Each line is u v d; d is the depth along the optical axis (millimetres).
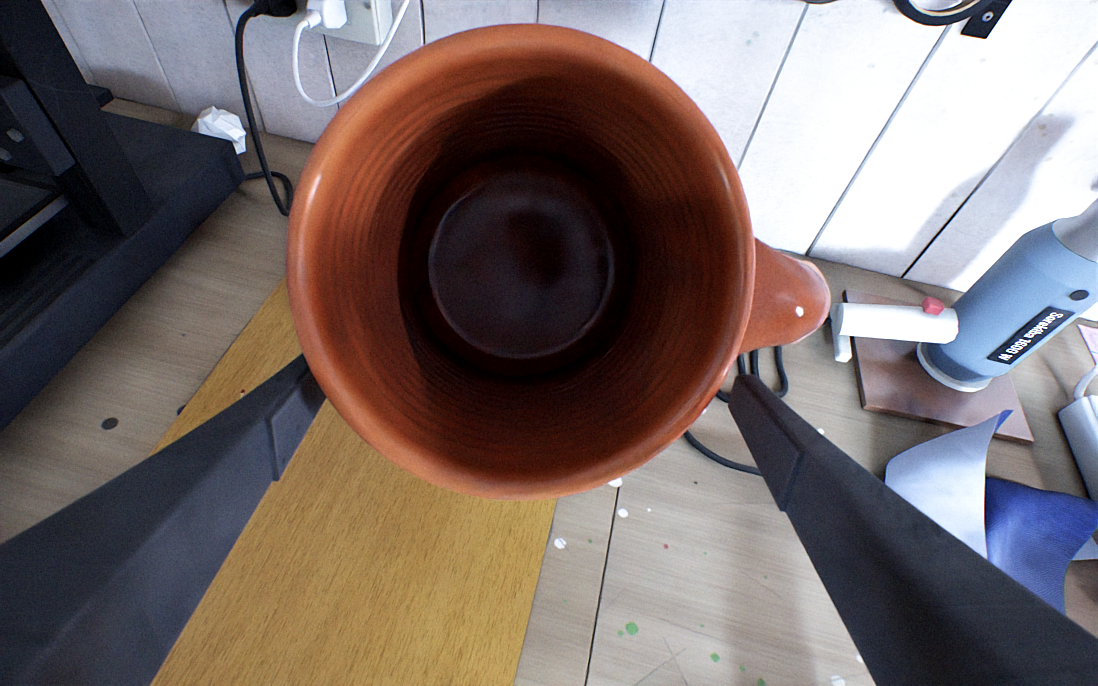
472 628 381
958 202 566
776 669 384
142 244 506
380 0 527
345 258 117
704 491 460
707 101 550
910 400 526
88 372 475
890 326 526
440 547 412
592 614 395
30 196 471
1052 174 525
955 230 589
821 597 416
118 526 67
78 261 468
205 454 82
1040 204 548
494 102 123
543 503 439
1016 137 510
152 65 672
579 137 145
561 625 389
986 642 62
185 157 563
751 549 434
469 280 193
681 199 121
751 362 543
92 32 657
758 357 552
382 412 106
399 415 111
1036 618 66
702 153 100
